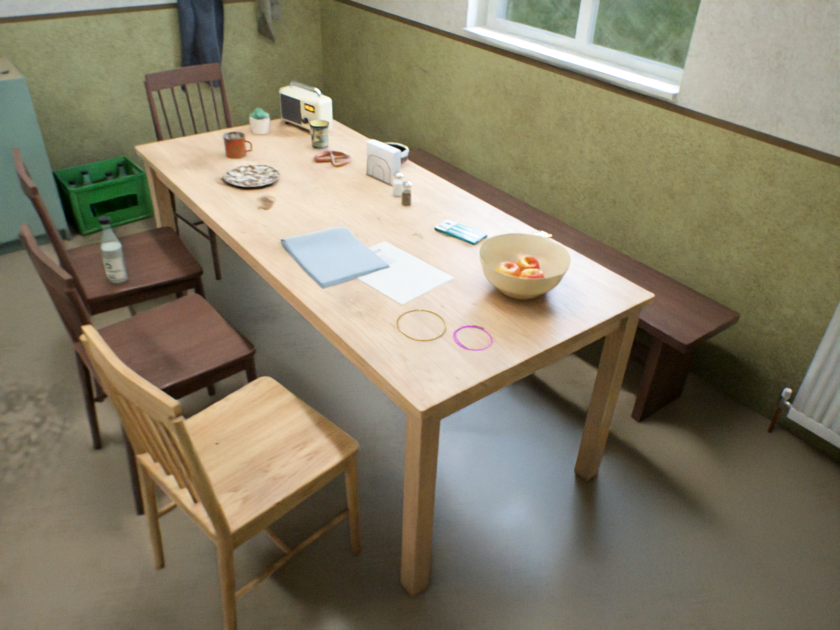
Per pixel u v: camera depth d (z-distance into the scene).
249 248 2.086
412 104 3.822
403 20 3.648
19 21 3.345
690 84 2.462
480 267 2.044
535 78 3.038
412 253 2.099
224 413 1.907
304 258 2.033
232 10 3.943
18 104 3.139
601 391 2.144
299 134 2.914
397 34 3.727
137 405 1.410
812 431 2.402
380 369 1.629
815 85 2.131
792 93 2.193
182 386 2.044
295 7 4.164
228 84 4.135
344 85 4.326
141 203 3.766
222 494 1.672
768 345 2.546
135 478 2.076
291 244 2.077
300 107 2.886
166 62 3.856
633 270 2.661
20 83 3.105
